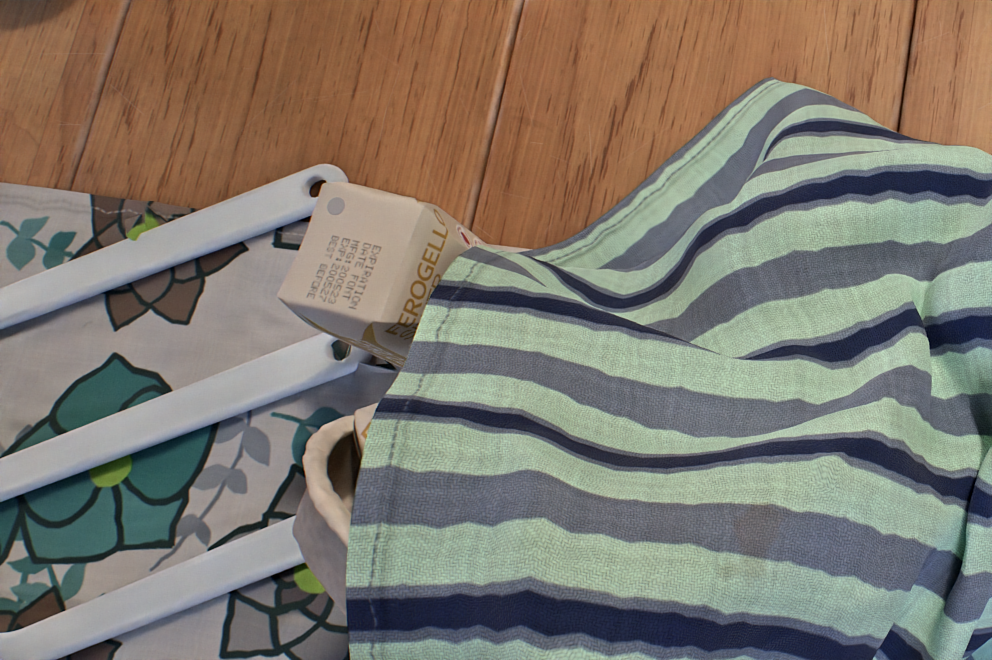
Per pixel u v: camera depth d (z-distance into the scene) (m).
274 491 0.445
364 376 0.452
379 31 0.491
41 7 0.493
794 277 0.385
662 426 0.348
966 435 0.385
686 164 0.474
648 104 0.483
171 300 0.462
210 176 0.475
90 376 0.455
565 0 0.494
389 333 0.363
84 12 0.493
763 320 0.378
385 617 0.288
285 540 0.432
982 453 0.380
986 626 0.392
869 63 0.487
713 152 0.476
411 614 0.287
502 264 0.386
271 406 0.452
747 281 0.384
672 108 0.482
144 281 0.464
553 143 0.479
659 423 0.348
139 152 0.478
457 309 0.355
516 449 0.306
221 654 0.430
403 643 0.287
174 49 0.489
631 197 0.472
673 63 0.487
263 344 0.458
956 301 0.383
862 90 0.484
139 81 0.485
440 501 0.297
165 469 0.447
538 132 0.480
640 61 0.487
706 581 0.298
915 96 0.484
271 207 0.465
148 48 0.489
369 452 0.300
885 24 0.491
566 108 0.482
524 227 0.470
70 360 0.457
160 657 0.430
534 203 0.473
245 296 0.463
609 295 0.422
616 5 0.493
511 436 0.310
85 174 0.476
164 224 0.462
